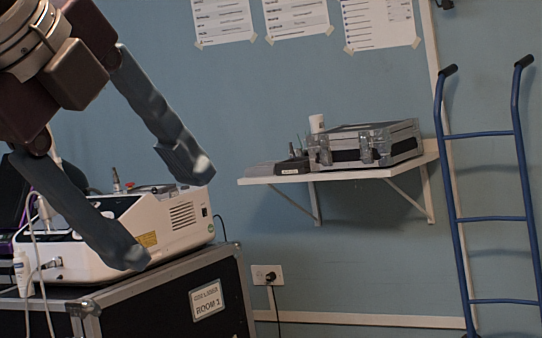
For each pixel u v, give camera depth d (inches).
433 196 162.86
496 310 160.36
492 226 158.06
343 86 168.45
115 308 148.99
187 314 159.46
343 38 166.74
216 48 181.78
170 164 32.82
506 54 151.57
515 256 156.83
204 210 165.98
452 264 163.22
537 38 148.46
